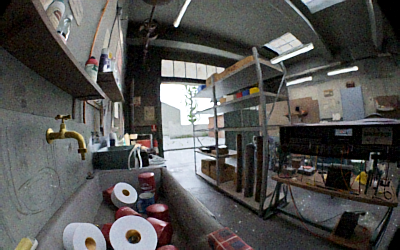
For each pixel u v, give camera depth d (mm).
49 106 326
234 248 193
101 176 702
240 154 1919
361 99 1219
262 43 3455
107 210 576
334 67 2715
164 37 2873
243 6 2043
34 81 211
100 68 767
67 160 413
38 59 164
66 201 313
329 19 1399
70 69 290
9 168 91
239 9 2160
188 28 2941
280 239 898
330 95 3130
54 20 142
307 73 3875
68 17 223
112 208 605
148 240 291
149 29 1993
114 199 580
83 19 432
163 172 778
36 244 77
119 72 2152
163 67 4127
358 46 1449
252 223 1273
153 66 3901
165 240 365
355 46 1573
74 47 447
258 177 1566
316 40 2122
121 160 846
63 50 194
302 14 1626
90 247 244
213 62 4713
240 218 1415
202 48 3415
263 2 1790
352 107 1467
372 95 1479
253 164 1733
